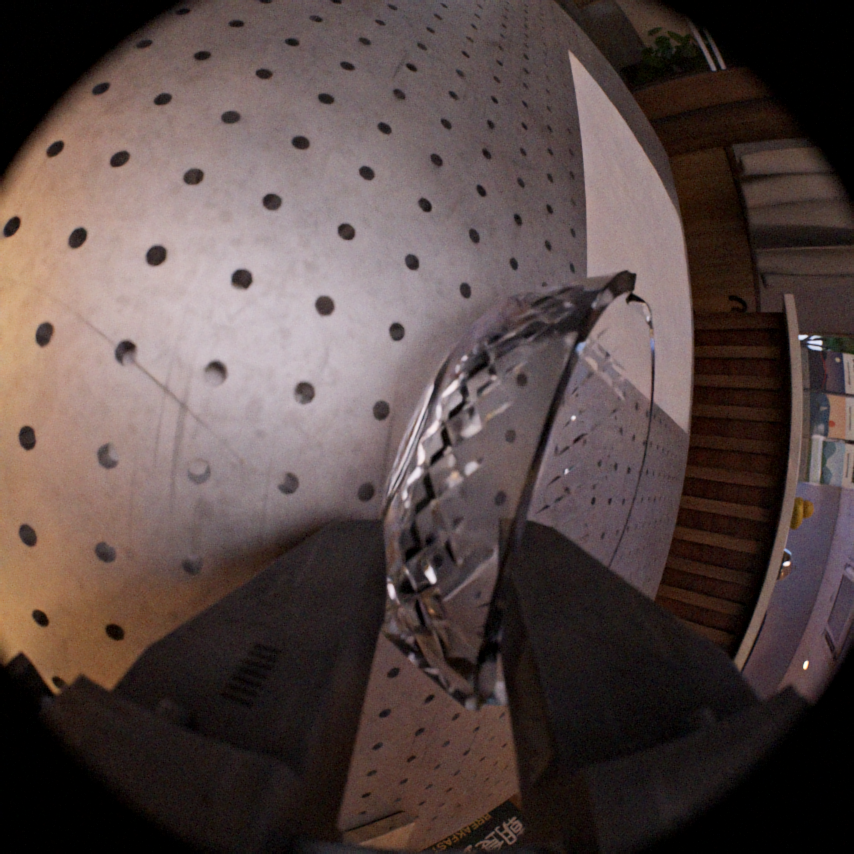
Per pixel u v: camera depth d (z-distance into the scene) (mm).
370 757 115
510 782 218
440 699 138
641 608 51
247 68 65
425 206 117
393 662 119
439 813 156
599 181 205
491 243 134
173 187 64
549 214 161
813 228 400
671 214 367
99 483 61
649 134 360
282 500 92
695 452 689
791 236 497
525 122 149
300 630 51
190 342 74
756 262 621
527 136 150
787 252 528
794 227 447
